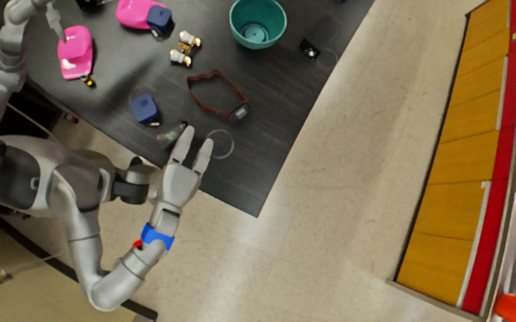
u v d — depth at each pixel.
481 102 1.995
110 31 0.504
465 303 1.228
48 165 0.272
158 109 0.565
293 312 1.421
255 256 1.383
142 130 0.535
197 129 0.617
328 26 0.815
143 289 1.004
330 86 1.864
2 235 0.524
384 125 2.058
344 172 1.802
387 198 1.951
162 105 0.573
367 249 1.782
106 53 0.496
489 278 1.203
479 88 2.104
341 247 1.684
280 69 0.775
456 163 1.890
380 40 2.202
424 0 2.660
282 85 0.770
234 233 1.348
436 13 2.725
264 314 1.328
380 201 1.913
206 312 1.158
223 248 1.296
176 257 1.145
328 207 1.692
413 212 2.057
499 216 1.360
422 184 2.158
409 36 2.409
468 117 2.041
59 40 0.391
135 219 1.064
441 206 1.788
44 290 0.536
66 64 0.420
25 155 0.240
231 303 1.246
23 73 0.284
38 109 0.725
